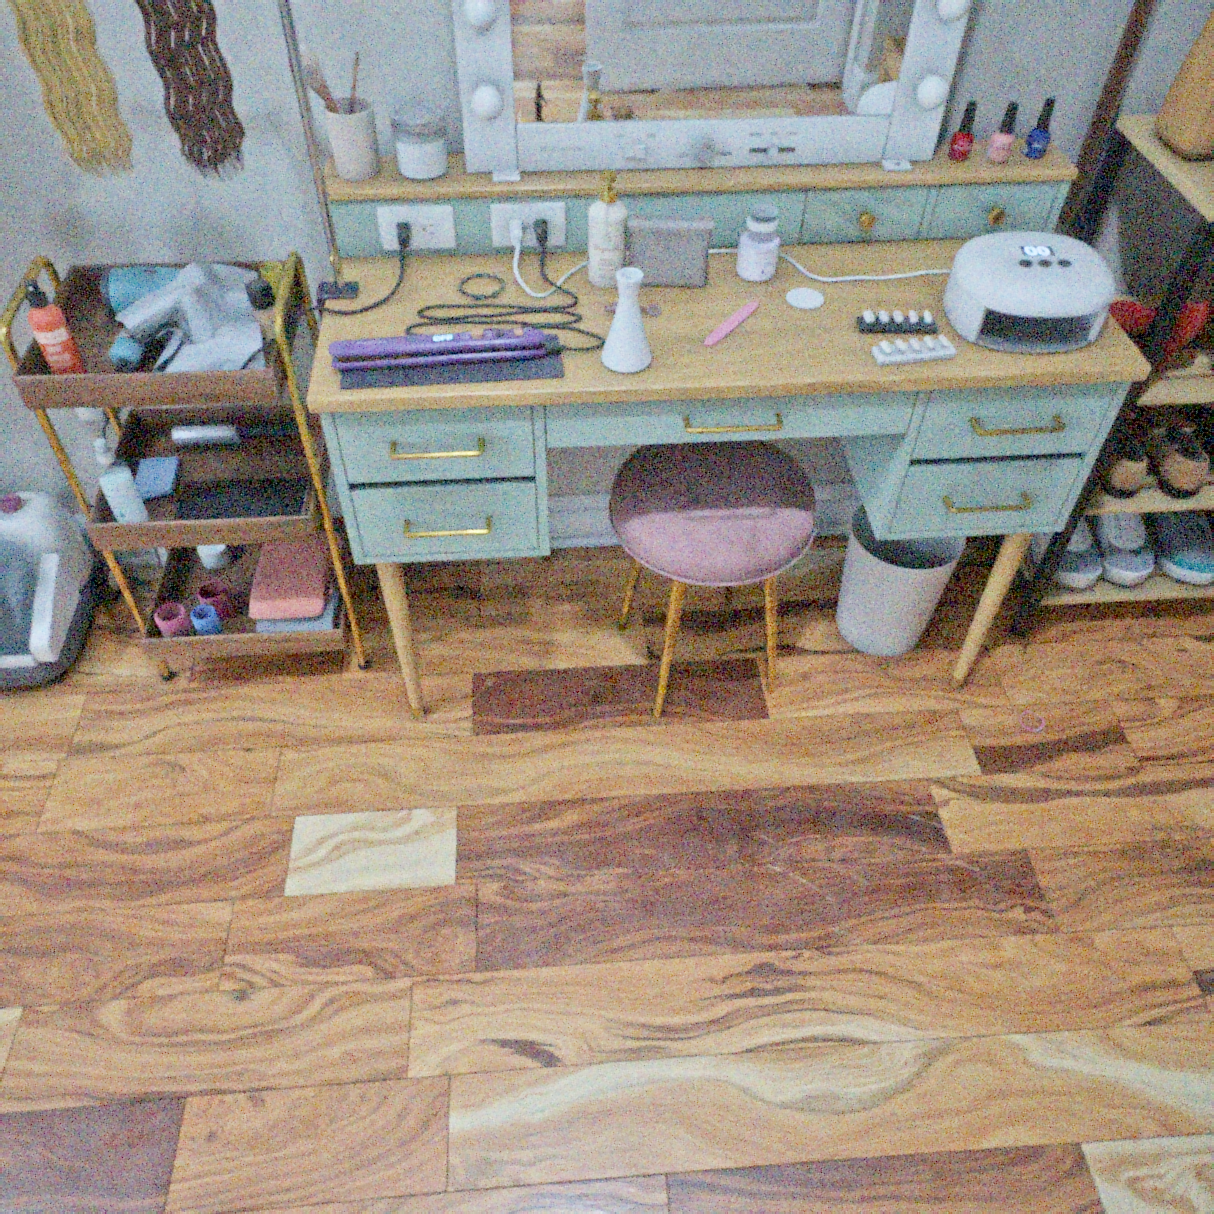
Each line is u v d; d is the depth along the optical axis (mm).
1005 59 1602
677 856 1746
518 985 1593
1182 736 1929
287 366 1501
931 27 1463
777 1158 1434
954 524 1632
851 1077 1508
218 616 1931
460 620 2107
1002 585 1775
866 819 1800
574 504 2193
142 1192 1400
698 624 2106
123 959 1617
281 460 1834
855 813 1807
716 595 2162
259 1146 1438
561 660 2037
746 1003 1579
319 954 1624
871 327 1465
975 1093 1496
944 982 1605
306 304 1661
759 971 1613
